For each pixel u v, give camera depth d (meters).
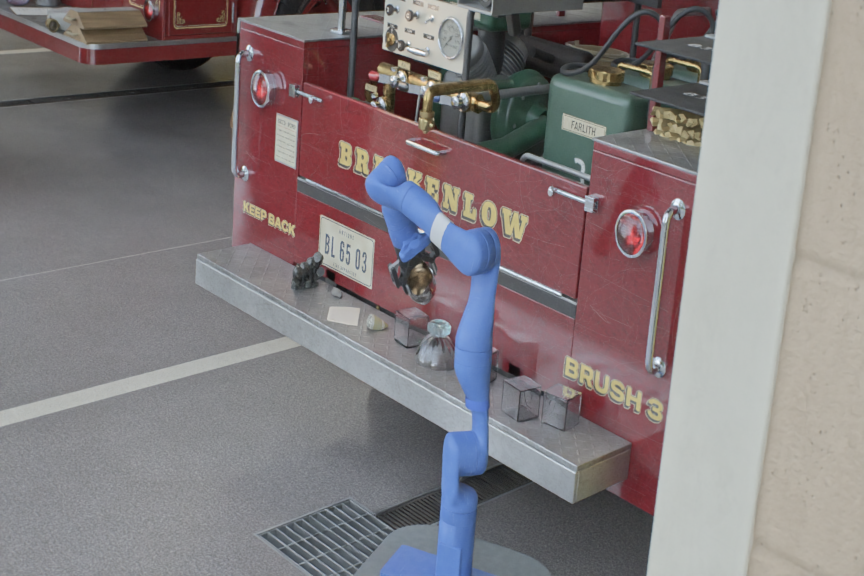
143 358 5.232
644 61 4.207
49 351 5.199
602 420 3.697
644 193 3.496
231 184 7.499
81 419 4.706
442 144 4.024
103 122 8.433
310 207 4.527
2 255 6.099
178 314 5.680
